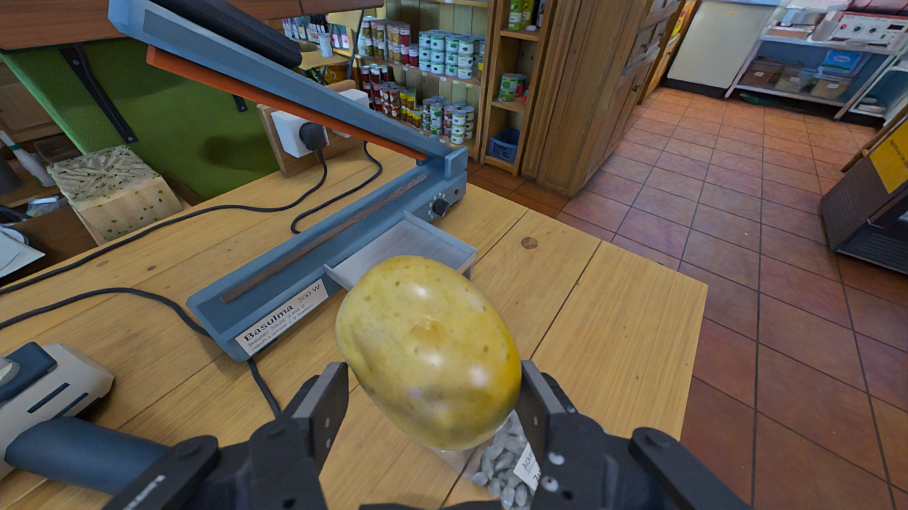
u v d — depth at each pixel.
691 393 1.115
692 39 3.403
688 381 0.320
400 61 2.301
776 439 1.014
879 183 1.567
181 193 0.589
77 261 0.410
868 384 1.156
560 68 1.634
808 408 1.088
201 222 0.484
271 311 0.310
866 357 1.236
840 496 0.910
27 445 0.233
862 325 1.346
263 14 0.491
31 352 0.254
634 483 0.081
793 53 3.438
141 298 0.378
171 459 0.075
